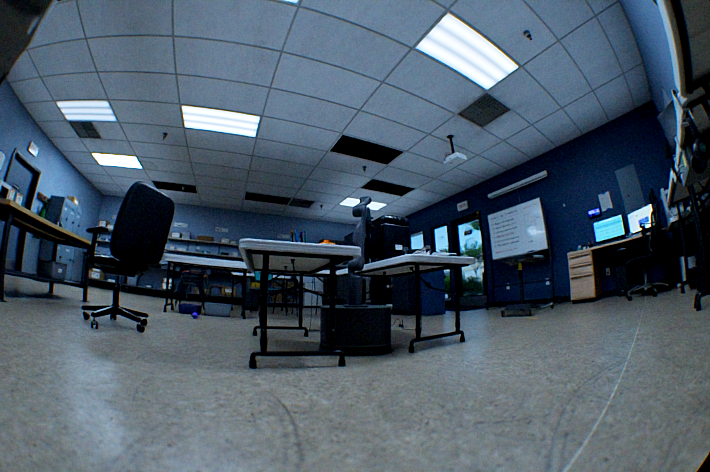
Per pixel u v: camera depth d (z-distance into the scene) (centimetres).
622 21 95.7
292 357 137.2
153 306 328.1
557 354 90.1
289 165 491.7
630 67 144.3
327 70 264.6
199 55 221.6
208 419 52.1
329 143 418.7
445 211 645.4
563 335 122.6
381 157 460.6
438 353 139.2
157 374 75.4
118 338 109.1
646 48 89.2
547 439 32.2
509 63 221.4
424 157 453.3
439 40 211.7
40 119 219.3
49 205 309.5
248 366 110.7
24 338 46.5
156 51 199.4
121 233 134.1
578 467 18.3
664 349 37.6
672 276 149.7
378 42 223.5
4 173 160.8
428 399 72.8
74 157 363.9
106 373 59.1
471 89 276.3
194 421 49.0
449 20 185.1
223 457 36.4
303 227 828.7
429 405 67.7
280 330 245.1
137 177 499.0
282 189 606.1
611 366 52.6
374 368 116.9
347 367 119.6
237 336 190.0
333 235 864.1
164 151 408.1
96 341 89.4
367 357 140.8
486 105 301.1
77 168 410.1
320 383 94.3
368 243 266.0
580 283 268.8
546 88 242.3
